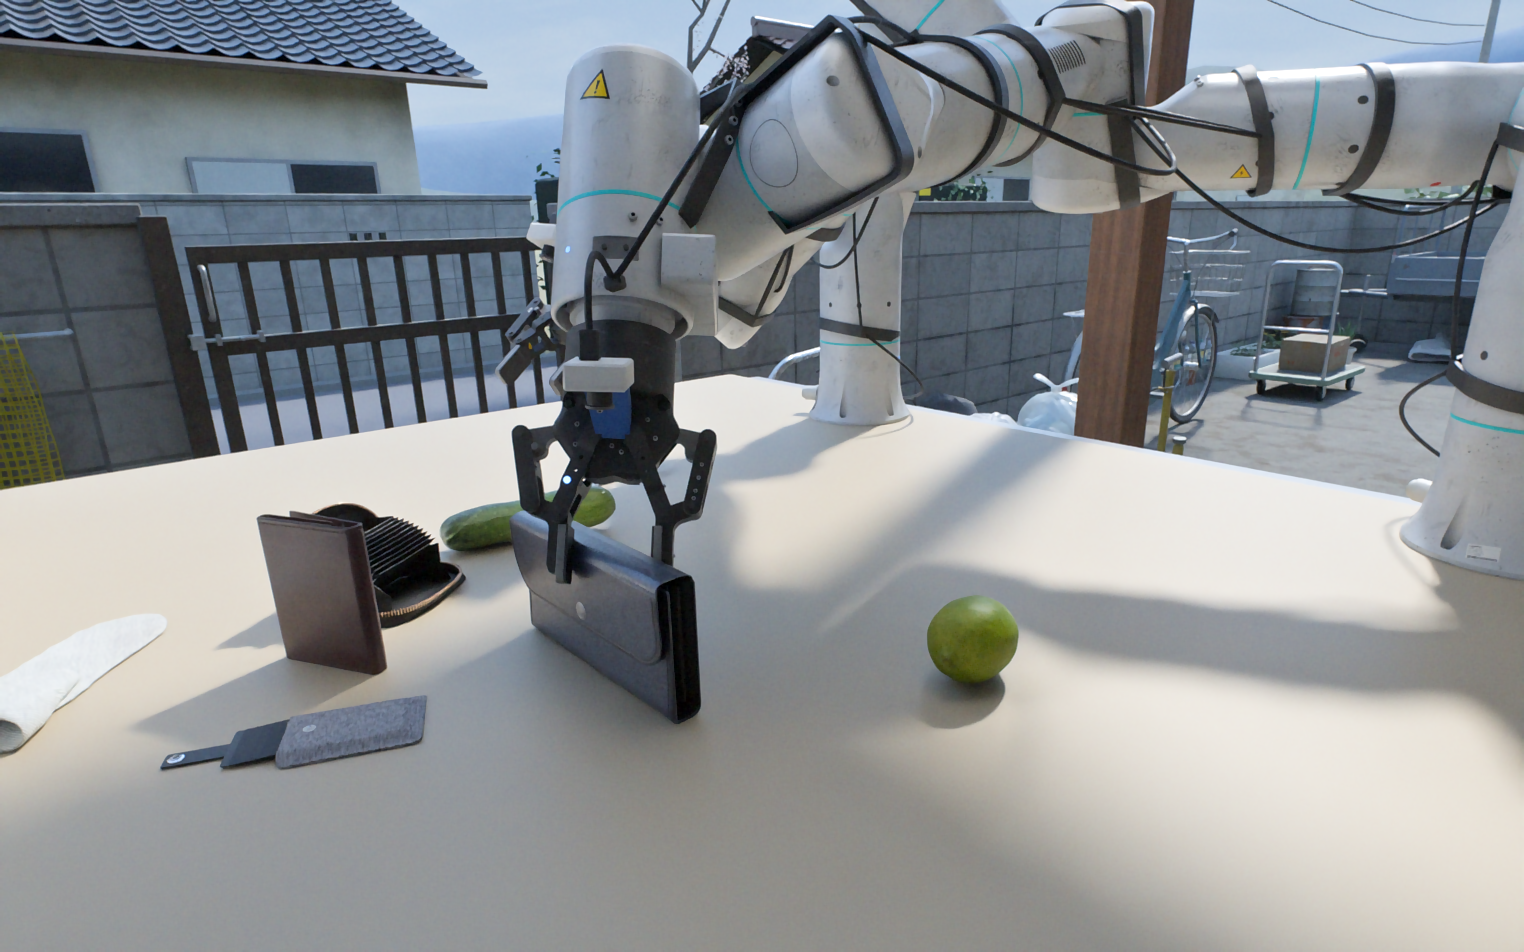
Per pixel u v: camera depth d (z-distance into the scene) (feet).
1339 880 1.301
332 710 1.787
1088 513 2.926
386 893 1.317
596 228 1.826
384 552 2.317
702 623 2.183
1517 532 2.339
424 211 22.897
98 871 1.375
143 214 19.066
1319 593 2.277
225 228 20.108
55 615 2.312
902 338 13.491
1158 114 2.526
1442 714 1.721
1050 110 2.323
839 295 4.140
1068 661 1.958
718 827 1.445
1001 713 1.758
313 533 1.890
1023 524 2.835
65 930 1.260
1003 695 1.824
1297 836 1.394
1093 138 2.627
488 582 2.465
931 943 1.204
